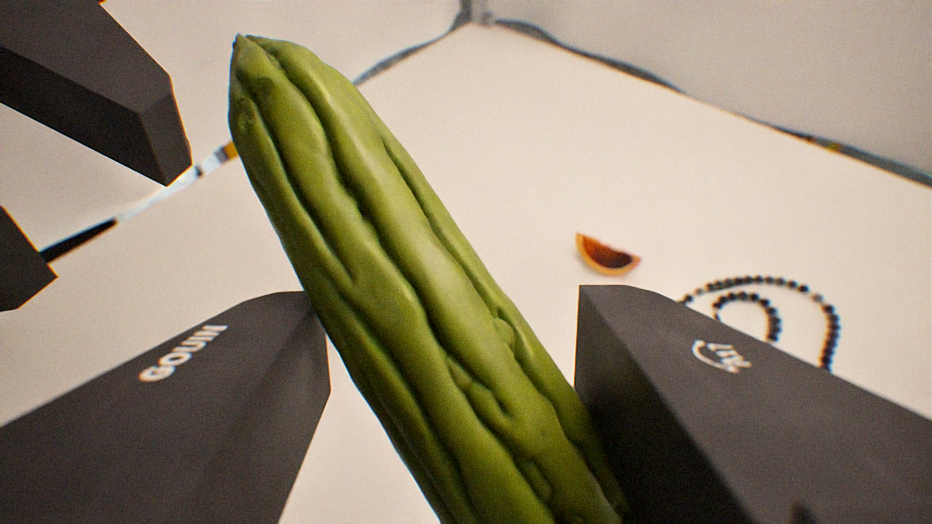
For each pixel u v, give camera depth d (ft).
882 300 1.640
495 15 2.942
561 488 0.289
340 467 1.375
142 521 0.164
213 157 6.768
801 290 1.652
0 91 0.460
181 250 1.905
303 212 0.319
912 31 1.784
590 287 0.363
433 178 2.103
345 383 1.532
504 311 0.325
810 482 0.176
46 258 4.885
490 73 2.594
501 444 0.294
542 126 2.296
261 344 0.285
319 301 0.319
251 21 2.108
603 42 2.601
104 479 0.184
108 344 1.654
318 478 1.359
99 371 1.593
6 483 0.183
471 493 0.293
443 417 0.292
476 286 0.324
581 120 2.312
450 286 0.307
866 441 0.197
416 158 2.189
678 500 0.213
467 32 2.876
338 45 2.420
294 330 0.302
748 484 0.175
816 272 1.721
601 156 2.148
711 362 0.256
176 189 6.390
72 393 0.241
